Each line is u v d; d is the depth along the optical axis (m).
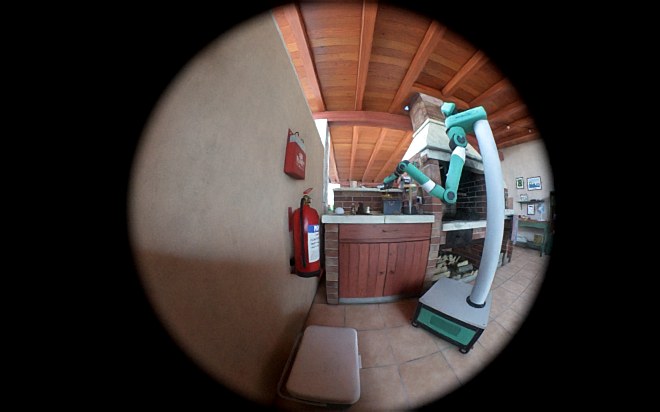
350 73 1.031
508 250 0.938
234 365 0.108
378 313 0.859
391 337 0.579
